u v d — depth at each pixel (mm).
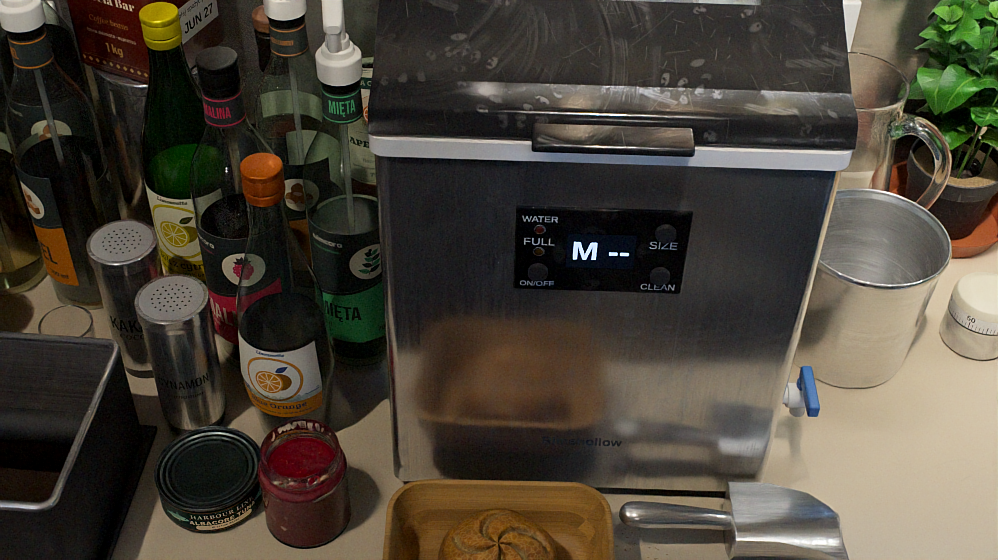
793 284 872
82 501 936
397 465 1019
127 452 1029
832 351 1105
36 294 1200
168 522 1012
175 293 1001
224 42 1271
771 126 788
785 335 906
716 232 842
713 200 824
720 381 940
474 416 974
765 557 999
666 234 837
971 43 1117
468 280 877
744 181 813
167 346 996
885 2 1221
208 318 1009
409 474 1024
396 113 788
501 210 834
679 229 839
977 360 1162
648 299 885
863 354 1097
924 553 1005
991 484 1057
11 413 960
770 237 844
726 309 890
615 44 817
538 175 813
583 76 807
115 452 1000
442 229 846
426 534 997
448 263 867
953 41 1136
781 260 858
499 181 818
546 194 824
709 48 817
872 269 1172
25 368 1021
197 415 1054
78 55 1286
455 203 831
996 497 1047
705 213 831
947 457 1077
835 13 829
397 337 917
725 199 823
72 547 923
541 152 797
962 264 1258
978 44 1119
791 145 791
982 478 1062
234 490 999
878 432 1096
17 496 1001
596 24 824
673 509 980
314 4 1239
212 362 1034
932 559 1001
